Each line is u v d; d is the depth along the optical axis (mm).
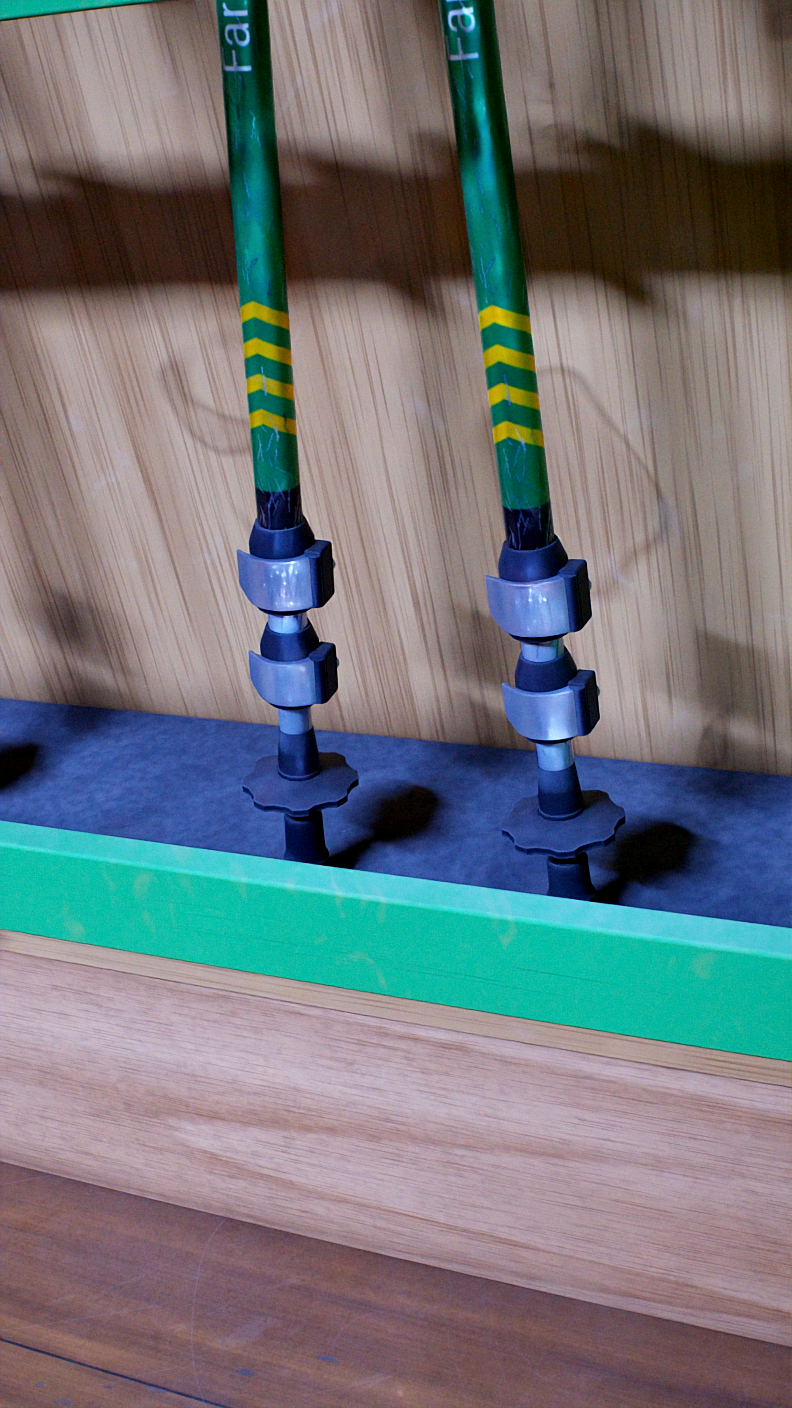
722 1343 776
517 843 685
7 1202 926
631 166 641
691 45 605
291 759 732
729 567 727
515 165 659
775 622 734
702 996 640
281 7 657
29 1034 861
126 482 833
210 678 889
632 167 641
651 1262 770
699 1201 731
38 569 892
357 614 824
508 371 603
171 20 679
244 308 636
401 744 852
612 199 651
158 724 907
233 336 758
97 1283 870
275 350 641
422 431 748
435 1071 749
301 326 741
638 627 764
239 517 818
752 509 706
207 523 828
